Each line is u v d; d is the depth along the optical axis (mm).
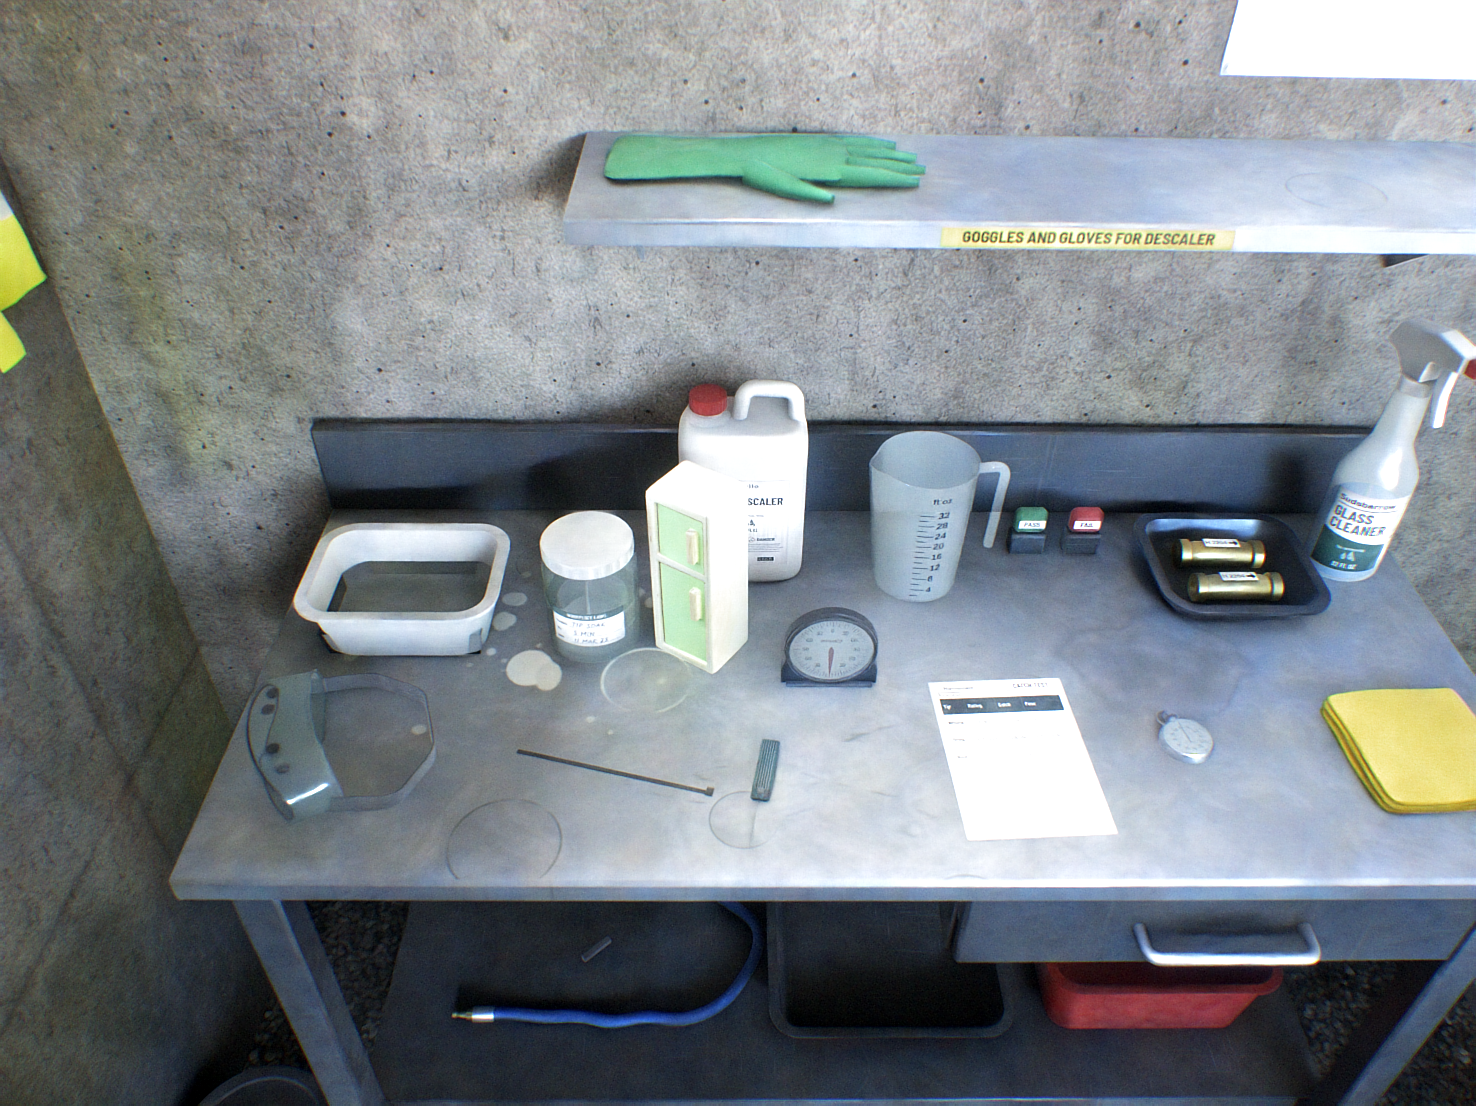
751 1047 1494
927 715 1168
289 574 1530
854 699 1184
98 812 1348
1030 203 1027
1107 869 1026
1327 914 1084
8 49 1103
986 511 1430
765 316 1293
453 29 1096
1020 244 1007
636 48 1109
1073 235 1002
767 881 1013
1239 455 1379
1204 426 1391
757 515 1255
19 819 1196
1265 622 1282
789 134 1156
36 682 1226
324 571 1231
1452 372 1161
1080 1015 1486
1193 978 1573
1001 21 1095
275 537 1490
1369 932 1105
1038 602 1304
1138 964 1589
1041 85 1134
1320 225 999
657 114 1149
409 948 1599
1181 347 1322
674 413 1374
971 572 1343
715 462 1211
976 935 1101
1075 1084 1461
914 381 1348
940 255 1248
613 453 1370
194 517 1468
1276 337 1315
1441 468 1434
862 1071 1471
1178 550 1350
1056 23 1097
